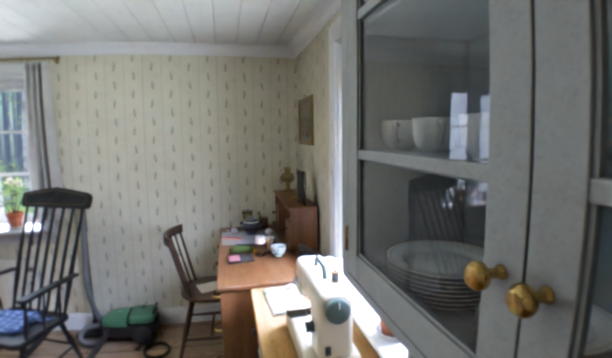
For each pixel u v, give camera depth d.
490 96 0.324
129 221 2.641
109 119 2.548
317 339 1.032
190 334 2.619
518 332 0.296
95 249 2.600
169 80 2.621
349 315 1.006
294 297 1.566
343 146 0.743
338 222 1.847
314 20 2.030
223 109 2.726
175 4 1.777
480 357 0.341
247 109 2.767
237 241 2.416
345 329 1.037
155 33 2.286
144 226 2.669
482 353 0.338
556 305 0.255
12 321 1.840
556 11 0.247
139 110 2.591
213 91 2.698
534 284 0.277
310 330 1.049
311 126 2.291
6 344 1.625
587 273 0.234
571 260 0.244
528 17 0.274
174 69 2.622
